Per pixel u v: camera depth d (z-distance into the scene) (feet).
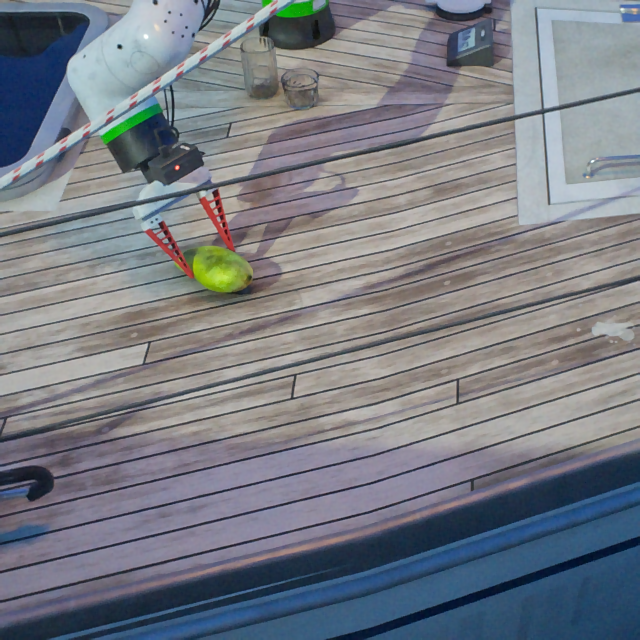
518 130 7.651
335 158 4.370
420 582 5.559
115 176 7.595
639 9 8.613
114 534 5.503
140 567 5.356
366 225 7.038
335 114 7.929
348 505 5.527
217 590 5.192
